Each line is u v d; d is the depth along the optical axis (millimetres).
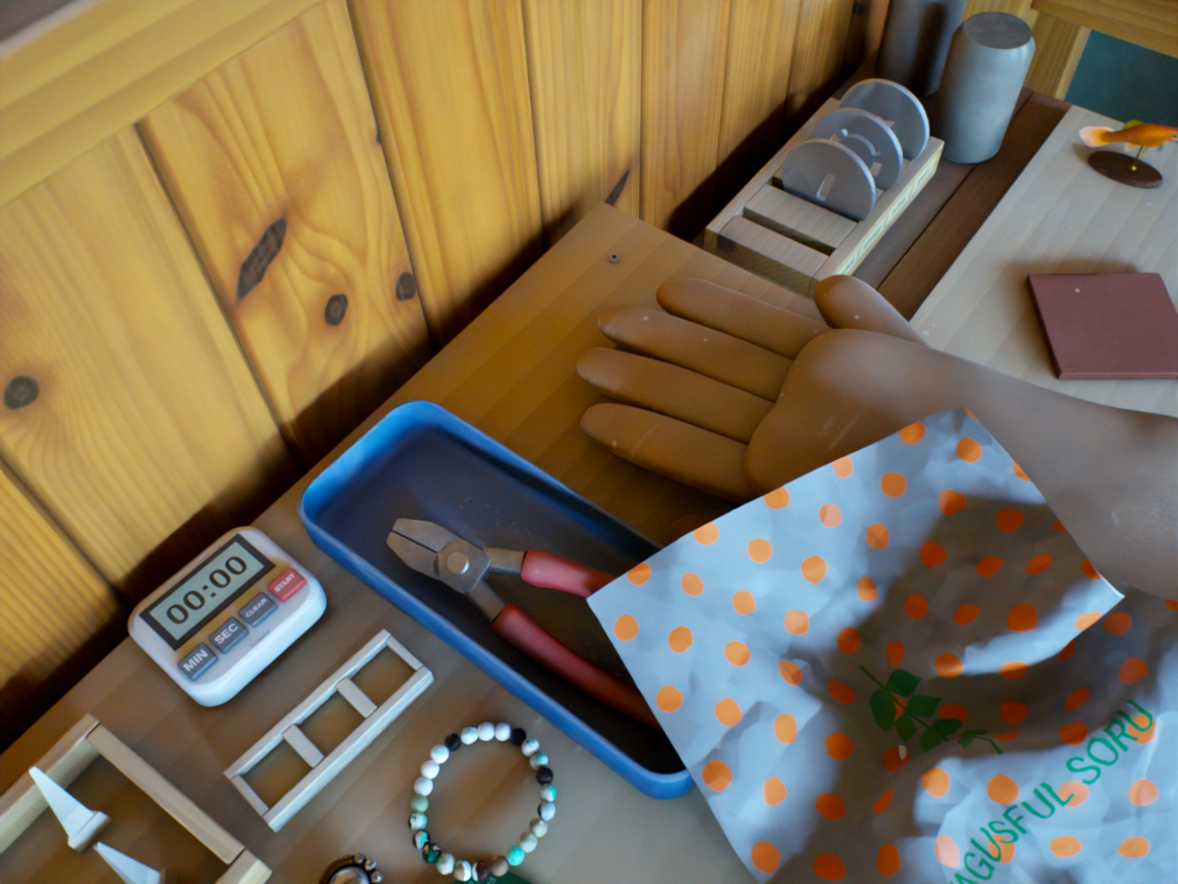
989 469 462
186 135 412
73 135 131
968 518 465
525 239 659
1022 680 430
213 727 474
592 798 450
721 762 425
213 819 449
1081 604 409
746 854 418
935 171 886
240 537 508
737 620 457
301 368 538
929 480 468
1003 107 843
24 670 481
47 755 443
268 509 543
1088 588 408
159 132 401
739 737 430
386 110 498
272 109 441
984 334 760
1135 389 726
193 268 447
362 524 533
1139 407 717
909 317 788
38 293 391
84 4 124
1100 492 475
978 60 810
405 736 469
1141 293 769
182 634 478
